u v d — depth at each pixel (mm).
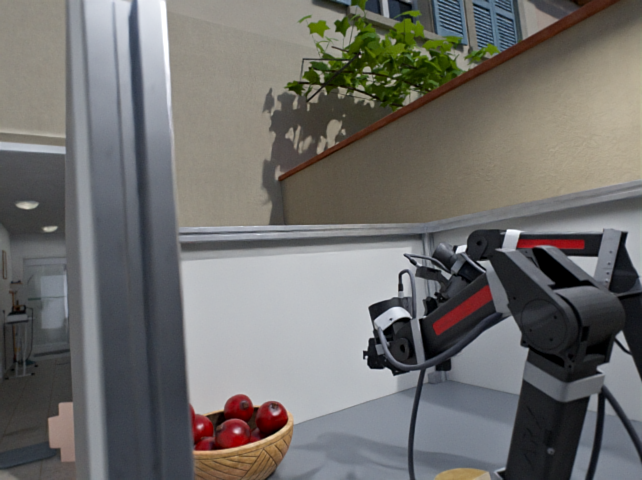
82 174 195
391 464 971
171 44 2780
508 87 1516
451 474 846
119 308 197
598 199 1108
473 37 4615
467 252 909
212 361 1173
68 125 274
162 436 201
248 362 1229
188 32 2853
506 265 431
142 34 217
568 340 374
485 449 1003
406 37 2990
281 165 3129
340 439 1142
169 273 211
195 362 1148
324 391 1356
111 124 204
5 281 7157
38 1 2388
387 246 1574
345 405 1393
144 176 212
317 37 3454
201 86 2859
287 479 945
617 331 403
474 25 4651
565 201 1190
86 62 202
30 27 2352
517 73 1484
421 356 574
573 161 1334
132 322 207
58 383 5868
